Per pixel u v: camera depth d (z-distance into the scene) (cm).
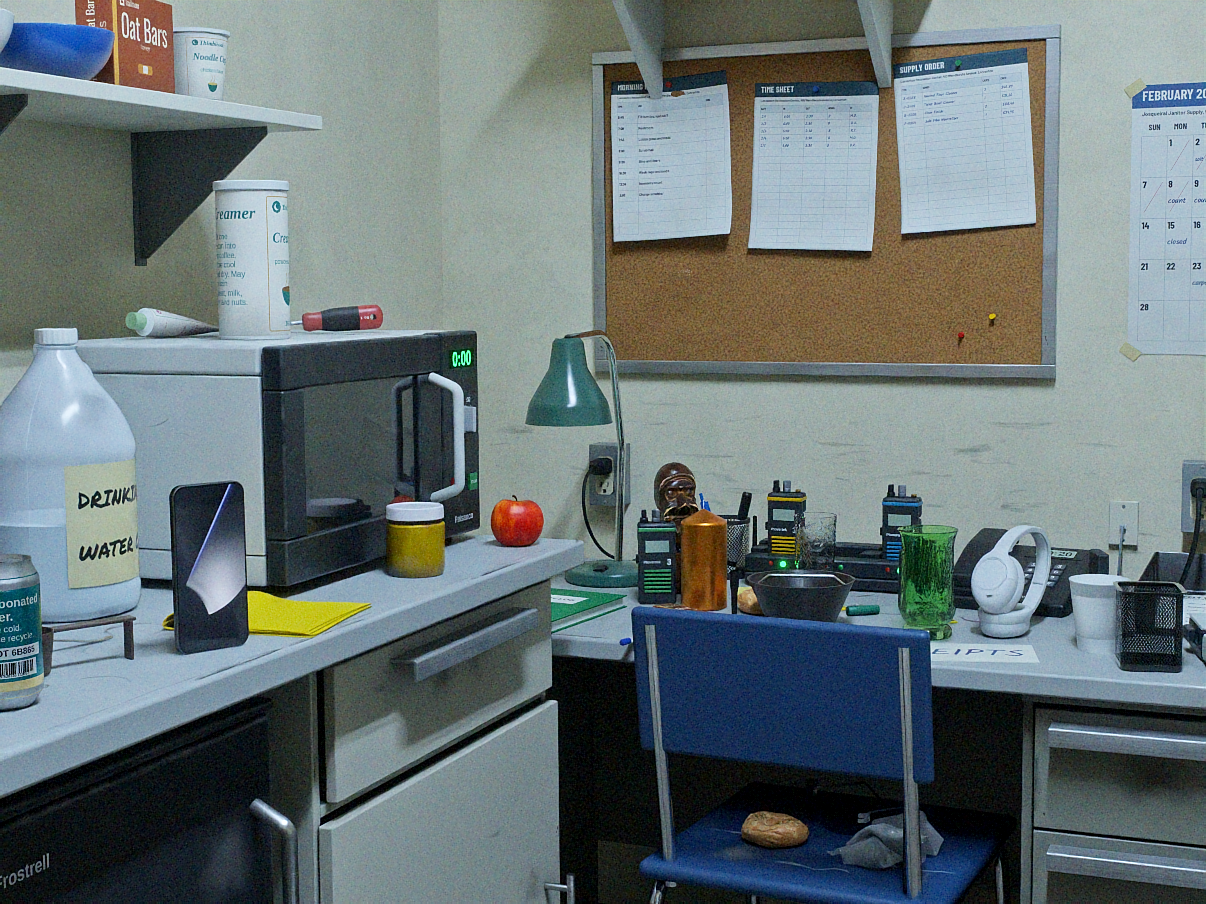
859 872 228.3
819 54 288.1
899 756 214.1
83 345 197.6
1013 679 218.4
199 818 160.7
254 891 169.5
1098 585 226.1
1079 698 215.6
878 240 287.2
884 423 290.9
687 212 297.5
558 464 314.4
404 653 193.9
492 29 311.5
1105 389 276.8
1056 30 272.9
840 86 286.8
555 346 265.2
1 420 178.1
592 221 307.5
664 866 232.1
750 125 293.7
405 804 195.0
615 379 284.3
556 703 233.5
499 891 218.6
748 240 295.7
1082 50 273.4
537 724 228.0
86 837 145.8
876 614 255.5
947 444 287.2
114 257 232.5
